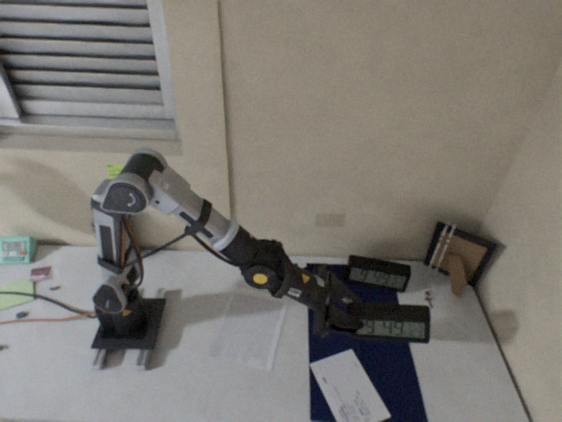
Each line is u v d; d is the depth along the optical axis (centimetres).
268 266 68.3
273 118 84.4
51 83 94.6
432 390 82.0
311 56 76.0
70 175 95.9
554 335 73.6
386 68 76.9
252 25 72.8
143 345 85.0
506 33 72.2
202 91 81.2
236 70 78.2
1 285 99.4
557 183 74.5
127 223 65.2
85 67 91.5
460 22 71.3
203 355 86.6
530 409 79.6
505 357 88.8
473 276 99.3
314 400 79.7
